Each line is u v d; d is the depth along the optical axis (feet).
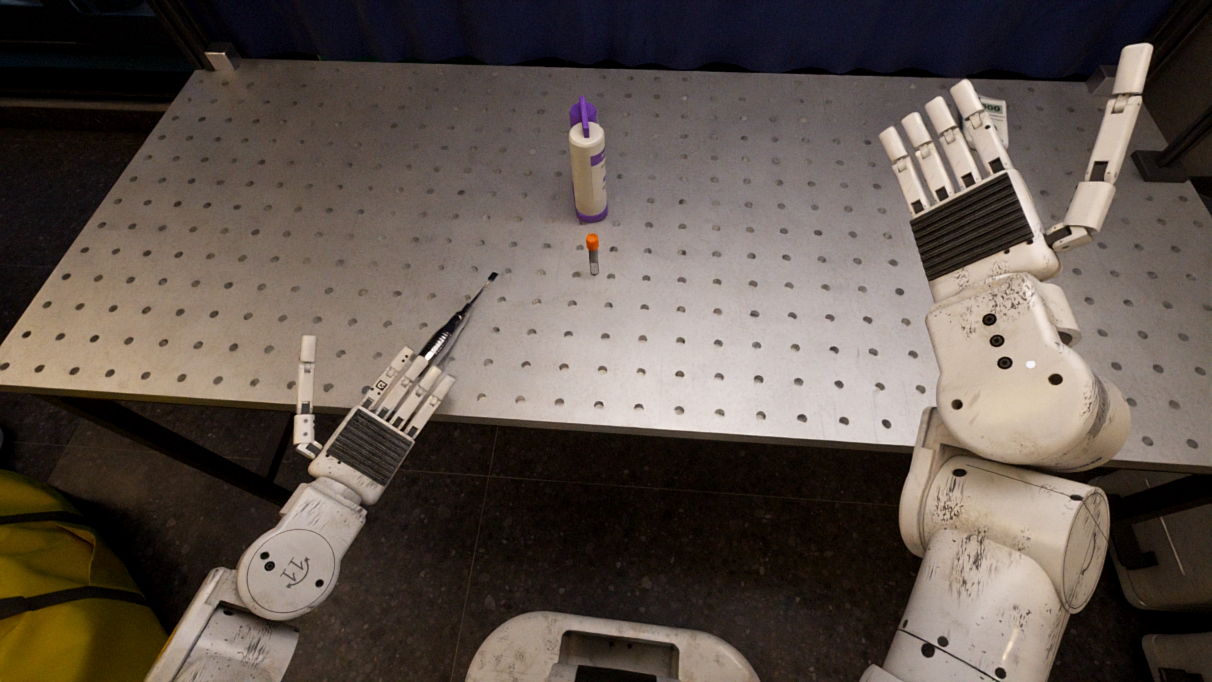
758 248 2.717
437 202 2.920
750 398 2.327
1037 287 1.186
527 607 4.384
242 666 1.564
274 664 1.618
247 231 2.853
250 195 2.979
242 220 2.892
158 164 3.115
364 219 2.874
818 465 4.886
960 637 1.059
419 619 4.361
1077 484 1.112
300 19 3.379
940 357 1.235
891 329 2.474
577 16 3.212
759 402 2.317
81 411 2.807
